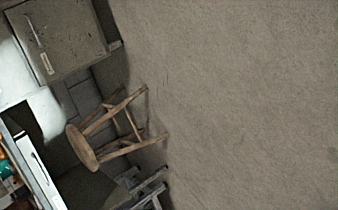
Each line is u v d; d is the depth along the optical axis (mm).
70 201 2512
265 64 1359
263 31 1290
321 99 1238
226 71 1554
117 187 2499
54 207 2101
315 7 1090
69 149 2806
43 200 2033
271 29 1258
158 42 1859
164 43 1820
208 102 1773
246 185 1873
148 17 1818
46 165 2735
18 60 1818
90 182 2629
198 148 2078
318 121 1295
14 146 1881
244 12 1315
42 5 1822
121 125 2868
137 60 2131
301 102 1314
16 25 1778
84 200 2480
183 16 1598
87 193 2534
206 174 2157
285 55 1266
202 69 1680
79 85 2778
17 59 1815
